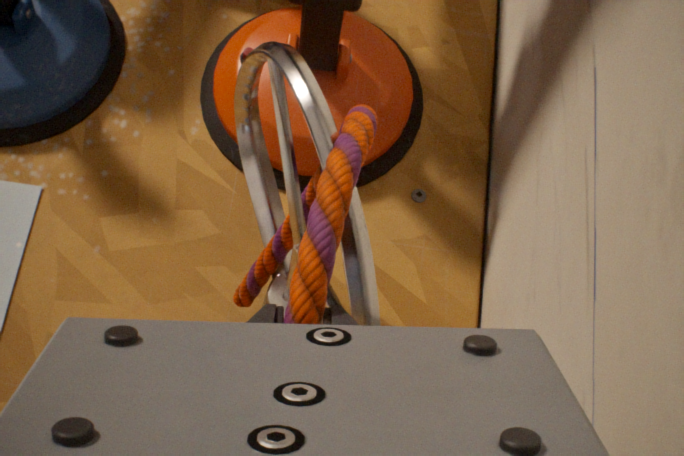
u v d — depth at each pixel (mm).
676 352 209
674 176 226
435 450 129
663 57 246
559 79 360
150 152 458
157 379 147
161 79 476
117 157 454
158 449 126
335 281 440
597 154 295
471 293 445
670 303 217
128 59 479
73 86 451
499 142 466
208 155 460
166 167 455
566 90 346
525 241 377
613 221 269
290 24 466
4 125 445
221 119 459
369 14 508
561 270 317
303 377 150
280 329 169
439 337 169
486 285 444
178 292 429
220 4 500
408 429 135
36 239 432
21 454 122
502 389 149
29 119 445
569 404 144
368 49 465
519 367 157
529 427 137
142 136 461
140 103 469
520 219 392
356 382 149
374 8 510
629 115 268
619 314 251
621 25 288
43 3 453
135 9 493
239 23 496
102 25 468
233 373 150
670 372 210
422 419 138
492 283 430
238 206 451
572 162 323
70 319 169
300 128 444
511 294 387
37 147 452
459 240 456
